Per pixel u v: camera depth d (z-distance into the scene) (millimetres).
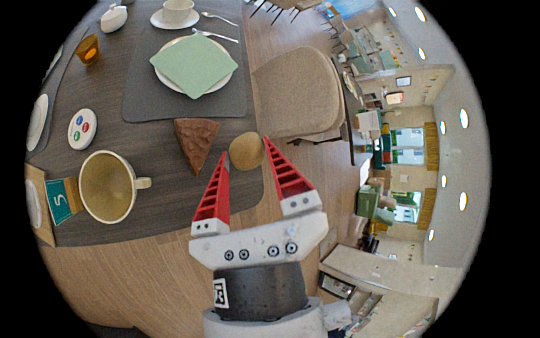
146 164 211
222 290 52
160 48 186
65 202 69
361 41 3456
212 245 83
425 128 2481
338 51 3021
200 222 107
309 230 70
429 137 2395
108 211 134
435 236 1550
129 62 153
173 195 244
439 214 1688
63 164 80
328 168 2029
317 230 69
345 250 2212
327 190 2034
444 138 1509
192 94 234
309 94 512
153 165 220
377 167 4165
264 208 1317
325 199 2010
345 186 2524
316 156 1812
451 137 1041
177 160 248
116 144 171
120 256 560
